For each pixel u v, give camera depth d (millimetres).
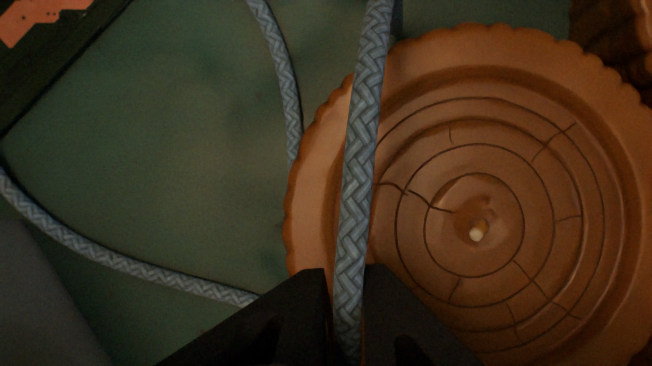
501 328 172
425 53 167
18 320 209
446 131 171
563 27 223
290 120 228
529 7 224
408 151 172
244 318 116
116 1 234
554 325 170
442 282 172
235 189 236
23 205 237
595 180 168
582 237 168
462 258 171
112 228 241
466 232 172
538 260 170
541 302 170
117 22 238
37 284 229
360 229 121
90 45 239
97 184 241
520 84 168
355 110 122
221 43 235
